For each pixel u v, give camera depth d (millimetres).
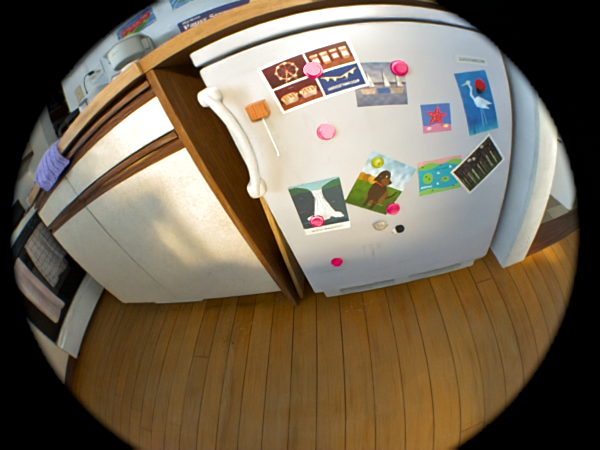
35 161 908
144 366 785
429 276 734
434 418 380
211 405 603
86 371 785
